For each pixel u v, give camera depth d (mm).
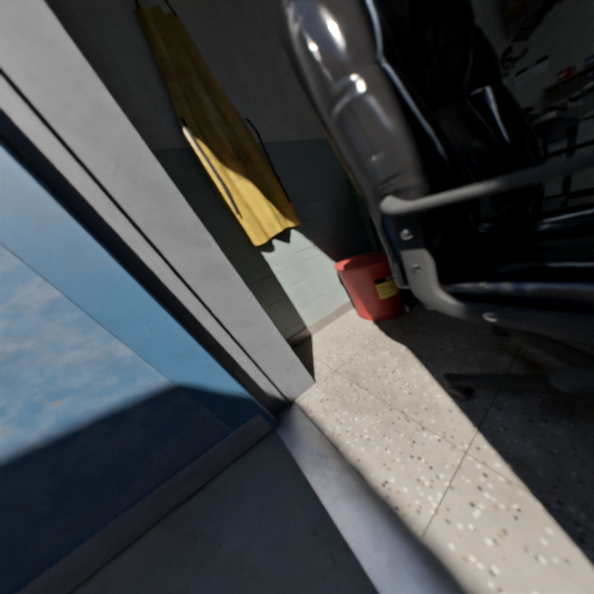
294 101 833
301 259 957
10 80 294
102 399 370
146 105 586
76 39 499
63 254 317
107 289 351
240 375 558
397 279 352
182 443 459
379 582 304
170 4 585
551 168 134
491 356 607
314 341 989
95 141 348
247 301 540
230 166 709
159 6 543
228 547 392
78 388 350
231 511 445
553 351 491
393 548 328
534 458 377
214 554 389
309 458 494
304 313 1011
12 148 300
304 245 956
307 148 895
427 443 451
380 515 367
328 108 255
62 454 353
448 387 522
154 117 599
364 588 304
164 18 553
